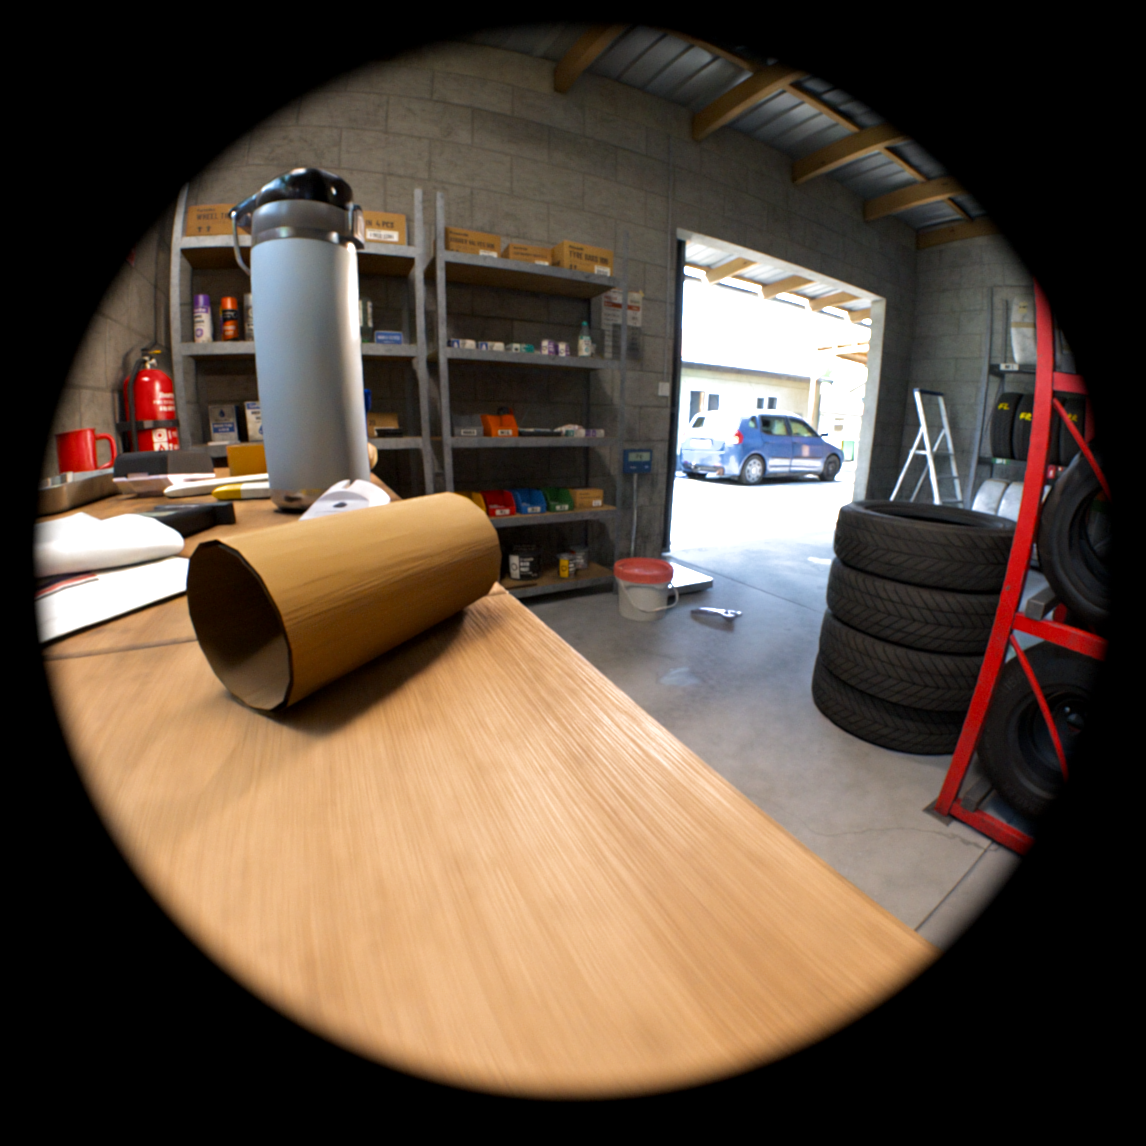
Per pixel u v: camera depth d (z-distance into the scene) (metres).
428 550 0.126
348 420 0.351
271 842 0.067
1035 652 0.970
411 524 0.127
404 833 0.071
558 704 0.109
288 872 0.062
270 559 0.091
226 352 1.663
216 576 0.106
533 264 2.135
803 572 3.318
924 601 1.241
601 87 2.419
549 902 0.061
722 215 3.023
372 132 1.989
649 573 2.344
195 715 0.098
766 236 3.237
